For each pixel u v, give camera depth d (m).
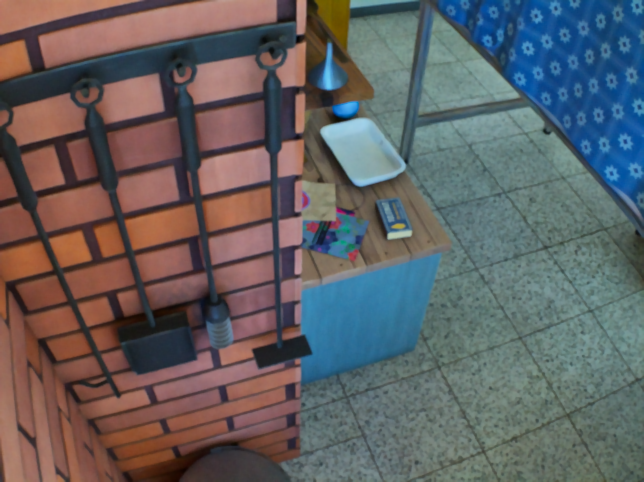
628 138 1.186
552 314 1.991
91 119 0.626
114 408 1.123
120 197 0.769
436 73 2.923
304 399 1.755
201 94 0.704
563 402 1.769
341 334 1.649
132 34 0.614
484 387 1.801
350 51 3.018
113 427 1.174
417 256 1.486
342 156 1.693
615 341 1.923
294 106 0.776
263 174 0.831
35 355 0.854
